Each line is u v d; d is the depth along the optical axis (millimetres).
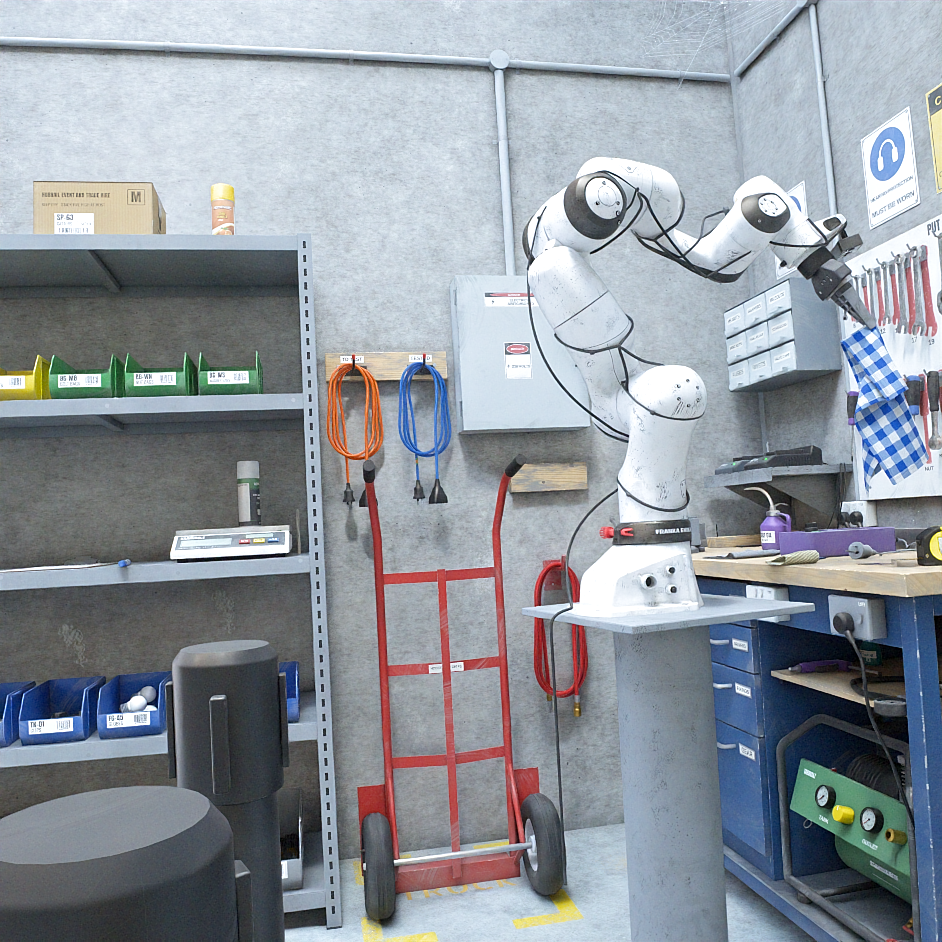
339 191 2658
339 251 2643
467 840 2579
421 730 2578
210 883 210
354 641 2559
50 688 2202
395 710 2567
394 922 2081
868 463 1484
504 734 2348
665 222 1405
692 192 2903
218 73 2612
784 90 2663
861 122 2303
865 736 1645
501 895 2204
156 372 2092
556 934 1975
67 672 2392
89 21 2545
